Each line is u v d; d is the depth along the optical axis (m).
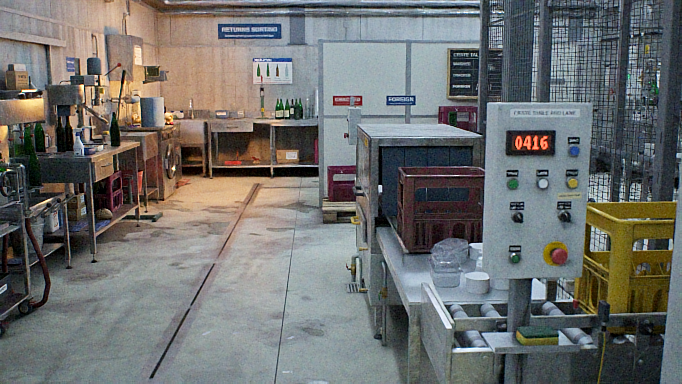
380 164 4.451
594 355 1.815
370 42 7.012
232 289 4.388
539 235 1.574
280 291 4.345
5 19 4.937
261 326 3.711
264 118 9.756
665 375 1.519
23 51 5.261
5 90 4.812
